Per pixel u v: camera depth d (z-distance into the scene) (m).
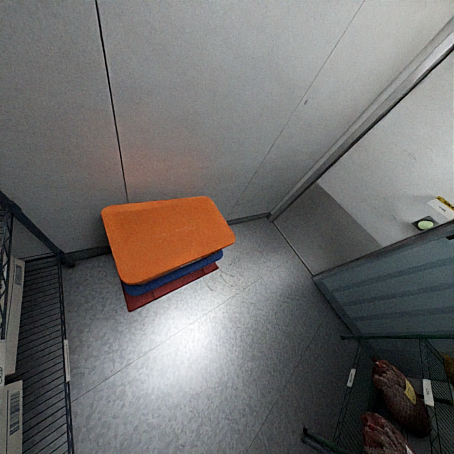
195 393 0.785
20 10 0.274
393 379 0.983
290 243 1.958
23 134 0.397
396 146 1.093
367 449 0.750
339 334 1.461
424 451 0.890
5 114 0.357
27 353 0.632
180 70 0.448
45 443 0.541
